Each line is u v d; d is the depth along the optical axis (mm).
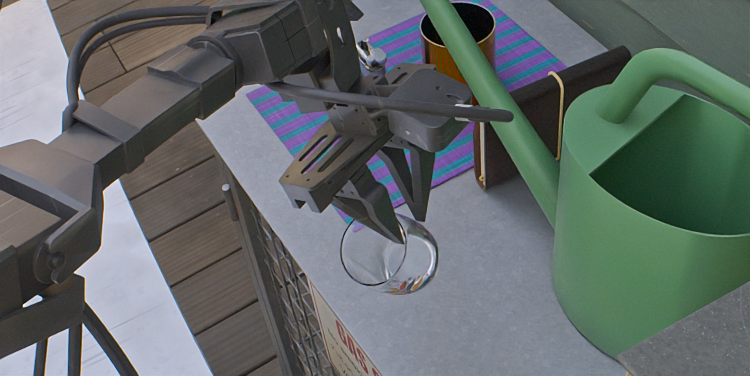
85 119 540
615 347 938
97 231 493
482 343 956
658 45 1209
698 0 1109
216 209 2203
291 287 2087
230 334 2002
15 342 448
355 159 761
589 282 905
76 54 579
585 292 920
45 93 1083
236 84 629
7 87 1087
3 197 474
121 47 2532
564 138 850
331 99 620
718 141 910
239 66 624
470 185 1078
